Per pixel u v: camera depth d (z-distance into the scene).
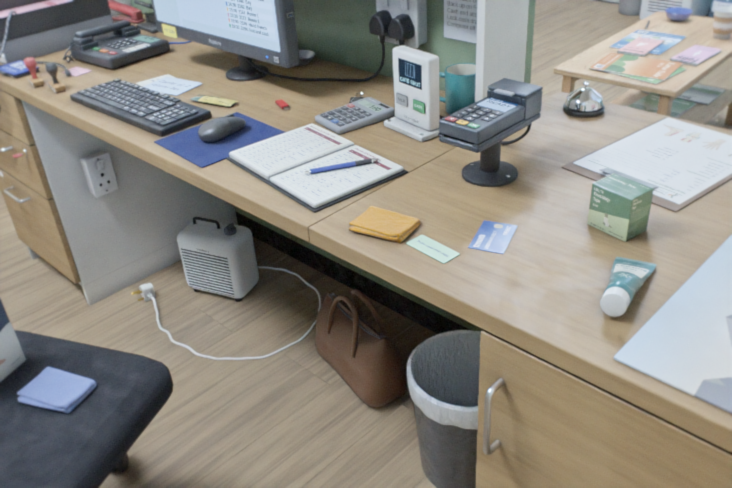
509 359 0.949
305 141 1.411
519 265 1.028
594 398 0.870
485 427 0.991
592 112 1.461
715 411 0.771
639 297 0.948
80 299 2.318
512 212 1.157
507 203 1.183
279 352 2.035
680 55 2.659
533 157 1.324
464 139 1.159
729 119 3.147
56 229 2.130
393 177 1.281
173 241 2.436
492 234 1.102
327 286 2.297
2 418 1.224
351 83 1.727
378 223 1.131
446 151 1.369
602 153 1.312
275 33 1.552
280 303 2.234
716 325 0.885
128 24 2.075
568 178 1.245
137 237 2.327
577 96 1.467
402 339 2.051
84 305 2.288
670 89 2.404
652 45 2.761
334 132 1.479
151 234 2.362
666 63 2.594
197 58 1.975
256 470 1.679
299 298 2.250
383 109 1.520
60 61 2.030
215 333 2.126
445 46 1.591
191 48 2.062
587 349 0.867
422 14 1.580
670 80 2.475
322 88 1.709
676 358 0.840
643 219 1.067
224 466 1.695
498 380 0.974
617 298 0.893
